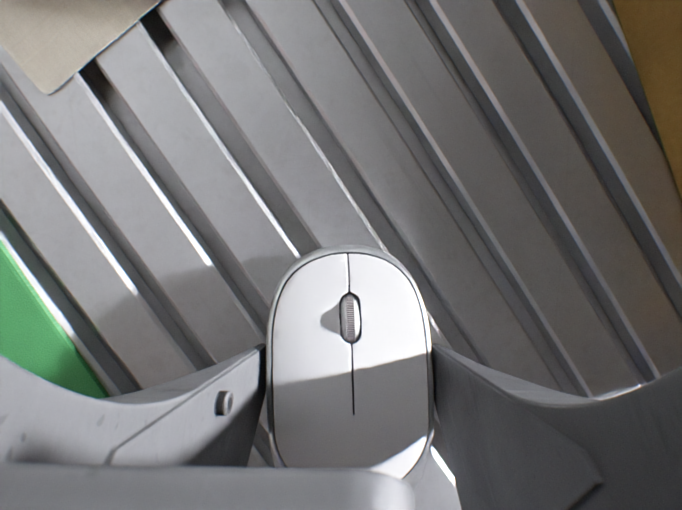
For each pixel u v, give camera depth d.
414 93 0.148
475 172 0.151
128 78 0.140
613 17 0.151
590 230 0.156
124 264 0.150
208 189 0.145
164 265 0.146
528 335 0.159
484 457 0.090
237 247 0.147
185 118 0.143
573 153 0.153
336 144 0.159
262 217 0.147
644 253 0.171
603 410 0.050
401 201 0.150
